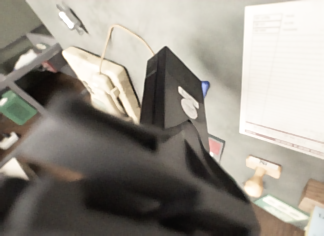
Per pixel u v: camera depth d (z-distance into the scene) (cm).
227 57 21.9
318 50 15.8
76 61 43.3
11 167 87.7
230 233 8.0
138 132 5.7
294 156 28.3
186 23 21.7
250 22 17.3
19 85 154.8
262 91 22.5
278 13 15.5
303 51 16.5
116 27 30.5
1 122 136.0
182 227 7.8
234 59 21.5
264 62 19.5
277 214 50.6
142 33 27.7
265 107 24.2
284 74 19.2
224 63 22.8
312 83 18.2
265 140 29.5
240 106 27.0
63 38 47.7
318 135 22.5
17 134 119.9
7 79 87.9
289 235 50.8
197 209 5.5
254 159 34.6
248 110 26.6
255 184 31.5
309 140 24.0
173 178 5.3
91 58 41.4
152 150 6.5
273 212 51.3
